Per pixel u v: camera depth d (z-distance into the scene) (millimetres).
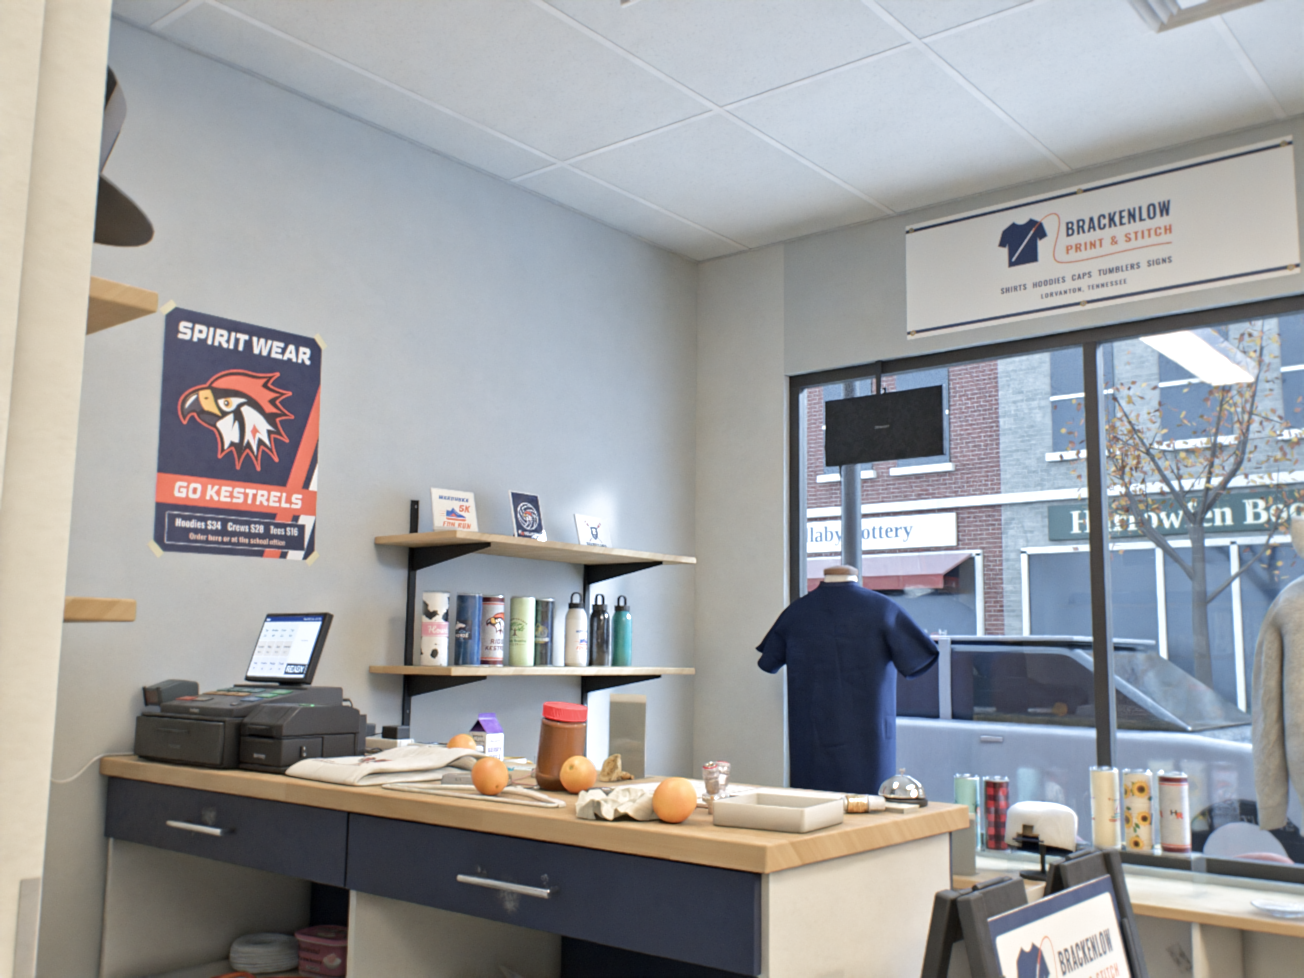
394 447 3501
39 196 754
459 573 3656
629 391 4342
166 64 3035
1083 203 3752
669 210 4161
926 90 3258
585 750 4008
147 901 2796
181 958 2848
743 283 4567
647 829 1739
